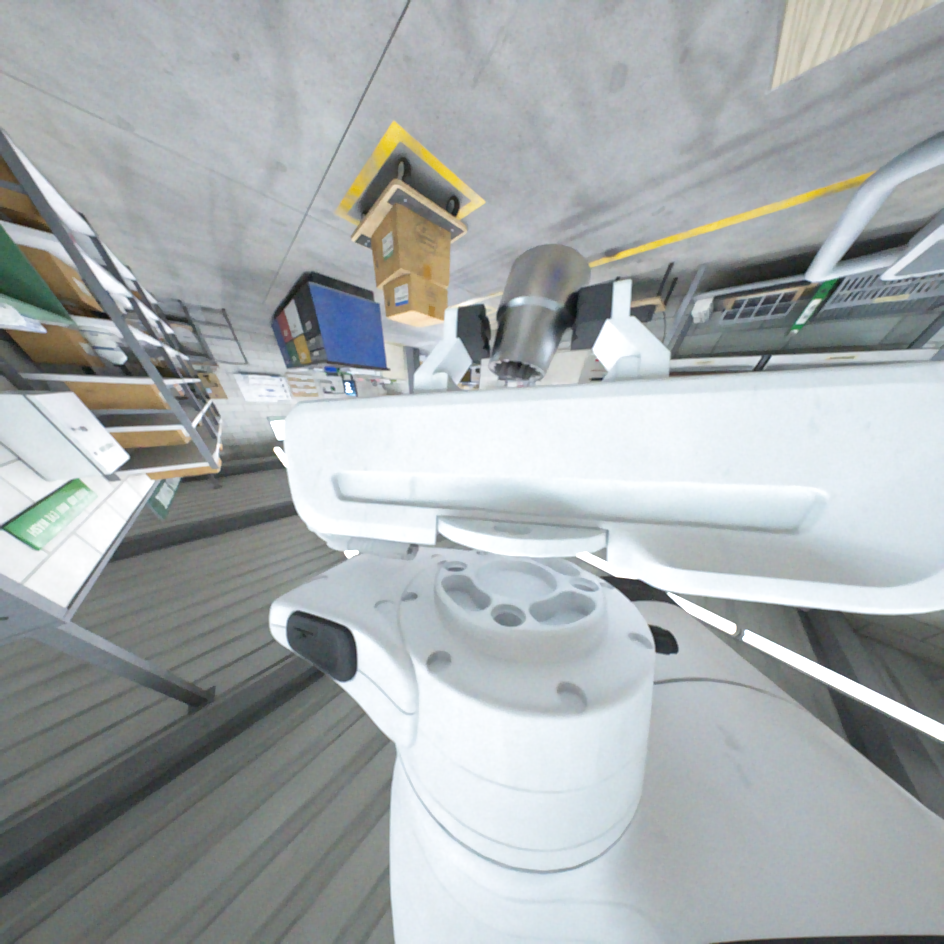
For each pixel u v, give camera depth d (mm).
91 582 919
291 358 3189
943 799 964
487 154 882
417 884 58
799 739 72
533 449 67
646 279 1708
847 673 1506
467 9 551
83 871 827
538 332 76
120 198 1212
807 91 658
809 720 81
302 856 869
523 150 860
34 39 643
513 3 539
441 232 1141
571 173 937
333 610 72
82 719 1190
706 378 57
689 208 1071
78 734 1129
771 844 54
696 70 629
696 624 131
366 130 823
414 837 63
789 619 1995
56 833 844
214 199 1182
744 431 55
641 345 66
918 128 727
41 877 808
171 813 949
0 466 817
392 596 83
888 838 53
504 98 712
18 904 765
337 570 99
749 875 51
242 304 2807
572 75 653
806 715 84
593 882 51
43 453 917
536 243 1378
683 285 1763
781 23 168
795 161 844
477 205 1124
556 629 58
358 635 65
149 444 1405
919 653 1712
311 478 89
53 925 739
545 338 78
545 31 577
